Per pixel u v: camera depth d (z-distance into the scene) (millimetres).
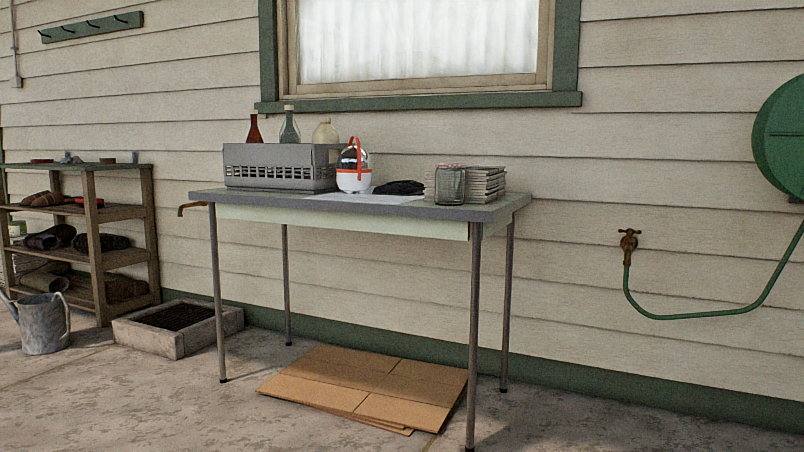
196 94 2441
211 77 2374
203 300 2552
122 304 2544
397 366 2010
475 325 1416
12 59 3094
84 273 3069
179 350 2102
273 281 2403
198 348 2197
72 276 3043
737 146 1507
